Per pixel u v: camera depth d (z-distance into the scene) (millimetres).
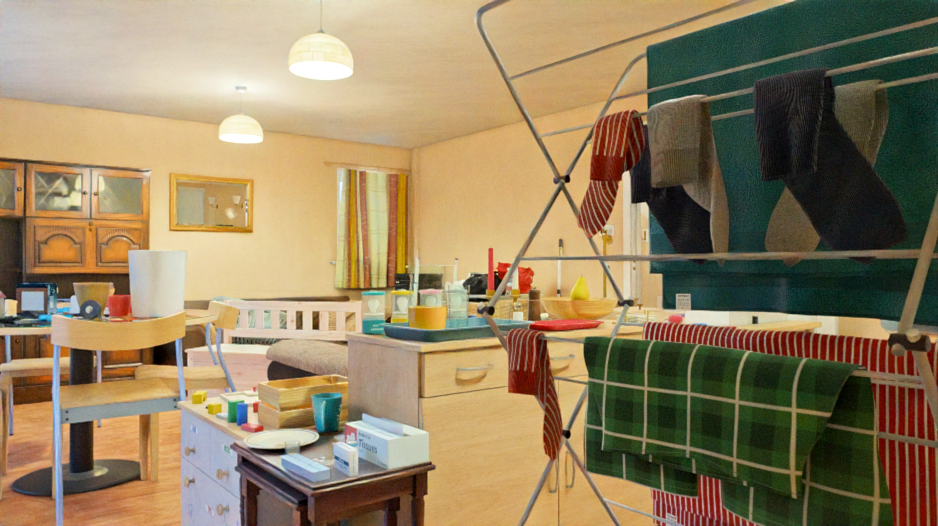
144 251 3041
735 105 1081
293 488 1613
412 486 1663
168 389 2967
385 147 7380
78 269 5261
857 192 741
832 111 758
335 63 3145
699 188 898
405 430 1704
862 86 812
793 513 702
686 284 1185
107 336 2638
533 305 2303
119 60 4329
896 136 906
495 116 5959
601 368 873
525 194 6130
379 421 1734
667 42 1179
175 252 3103
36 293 3166
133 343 2694
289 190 6701
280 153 6646
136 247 5510
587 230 1041
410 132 6658
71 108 5550
